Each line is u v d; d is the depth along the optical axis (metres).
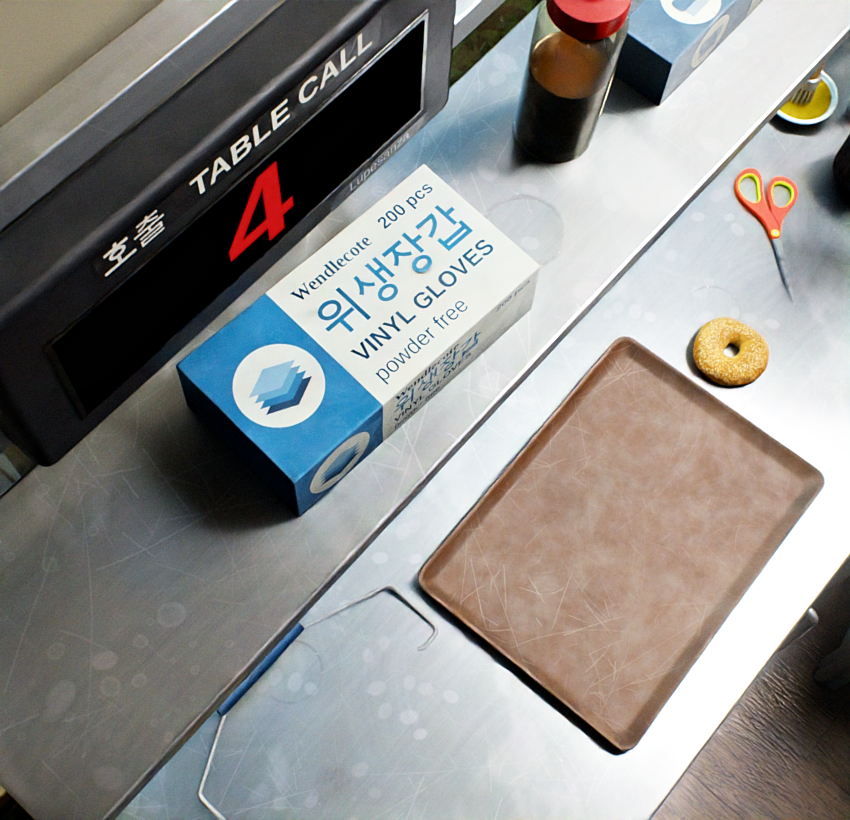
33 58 0.687
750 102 0.946
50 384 0.624
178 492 0.802
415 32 0.689
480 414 0.833
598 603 1.368
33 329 0.579
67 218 0.579
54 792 0.726
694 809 2.115
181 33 0.600
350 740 1.302
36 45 0.682
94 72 0.588
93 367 0.643
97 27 0.711
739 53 0.964
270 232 0.704
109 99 0.583
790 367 1.500
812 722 2.182
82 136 0.582
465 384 0.842
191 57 0.610
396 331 0.788
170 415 0.823
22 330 0.573
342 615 1.354
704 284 1.542
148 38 0.598
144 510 0.796
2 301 0.561
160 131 0.601
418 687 1.326
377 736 1.304
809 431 1.467
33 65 0.690
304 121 0.654
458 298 0.800
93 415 0.681
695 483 1.431
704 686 1.341
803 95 1.624
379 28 0.657
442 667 1.336
